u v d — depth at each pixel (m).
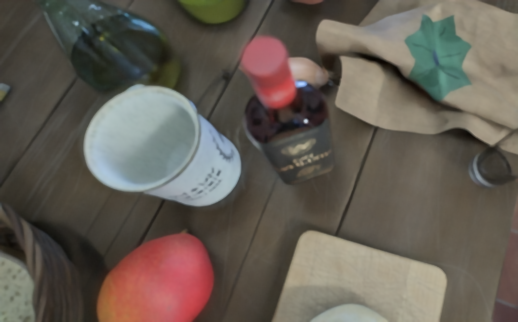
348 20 0.346
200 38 0.330
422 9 0.287
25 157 0.284
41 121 0.295
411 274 0.258
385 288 0.254
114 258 0.264
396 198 0.292
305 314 0.245
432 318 0.249
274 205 0.284
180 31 0.331
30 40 0.318
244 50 0.125
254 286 0.263
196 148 0.193
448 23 0.292
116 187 0.184
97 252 0.264
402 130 0.309
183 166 0.189
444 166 0.303
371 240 0.279
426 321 0.248
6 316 0.215
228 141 0.276
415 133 0.311
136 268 0.201
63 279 0.226
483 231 0.287
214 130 0.238
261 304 0.260
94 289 0.256
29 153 0.285
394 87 0.313
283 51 0.126
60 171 0.282
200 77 0.317
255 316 0.257
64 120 0.296
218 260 0.268
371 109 0.289
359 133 0.308
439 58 0.299
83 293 0.255
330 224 0.282
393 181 0.296
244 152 0.296
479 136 0.299
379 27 0.282
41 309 0.189
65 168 0.283
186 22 0.334
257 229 0.277
